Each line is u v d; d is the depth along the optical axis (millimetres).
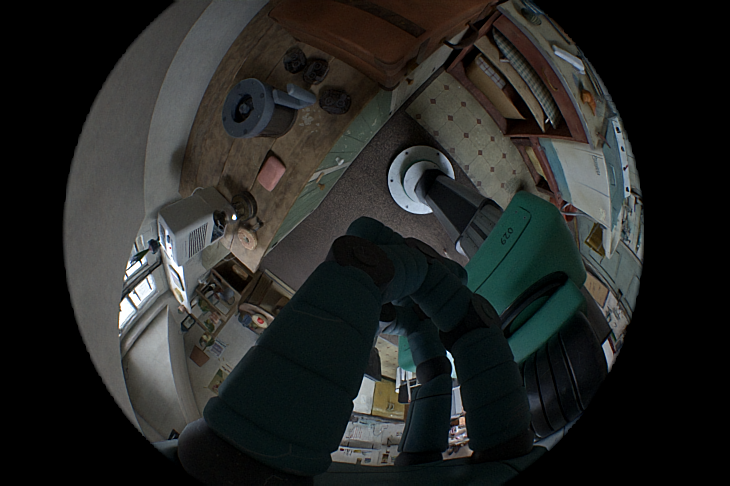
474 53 622
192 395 868
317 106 376
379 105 554
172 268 697
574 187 461
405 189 1100
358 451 1357
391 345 2072
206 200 466
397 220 1345
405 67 243
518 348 119
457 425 2296
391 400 2161
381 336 2006
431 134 1031
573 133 238
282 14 151
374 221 68
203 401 961
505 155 946
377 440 1749
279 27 256
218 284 1536
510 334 146
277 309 1977
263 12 211
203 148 469
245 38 268
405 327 82
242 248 626
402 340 238
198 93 347
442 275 56
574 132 228
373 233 65
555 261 97
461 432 2369
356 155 1148
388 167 1190
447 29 155
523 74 318
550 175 661
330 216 1429
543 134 476
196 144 464
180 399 449
